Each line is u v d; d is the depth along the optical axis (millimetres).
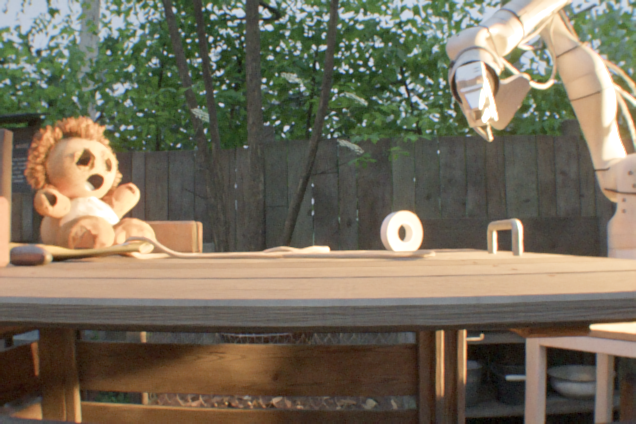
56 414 1340
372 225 3395
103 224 928
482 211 3345
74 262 739
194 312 252
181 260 798
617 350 970
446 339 1278
